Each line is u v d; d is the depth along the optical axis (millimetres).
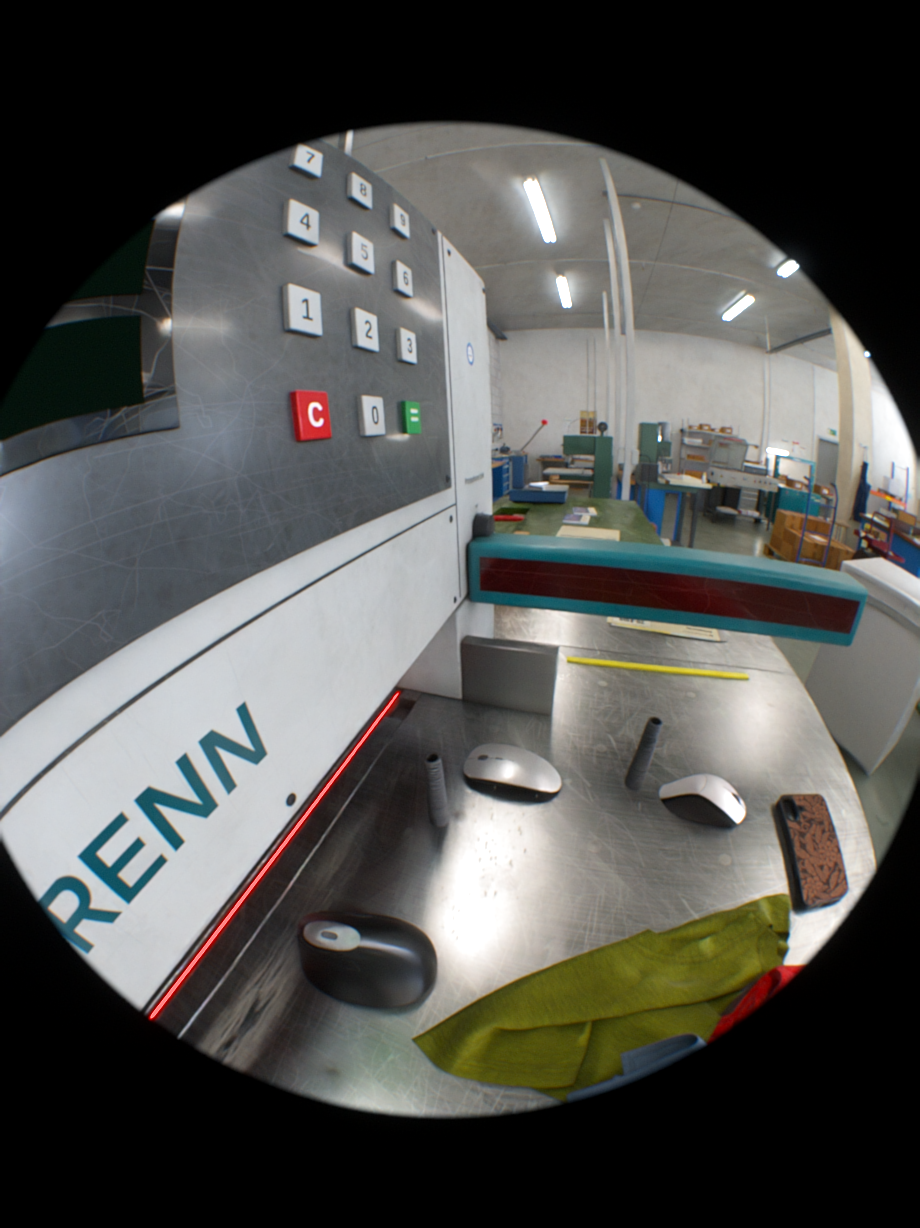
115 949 82
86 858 85
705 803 315
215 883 148
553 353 7894
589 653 632
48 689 78
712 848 290
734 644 618
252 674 174
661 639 656
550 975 208
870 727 1019
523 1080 129
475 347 426
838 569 2869
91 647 93
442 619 426
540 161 1676
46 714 80
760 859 261
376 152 1528
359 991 197
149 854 115
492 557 465
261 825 183
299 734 212
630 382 2445
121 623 104
